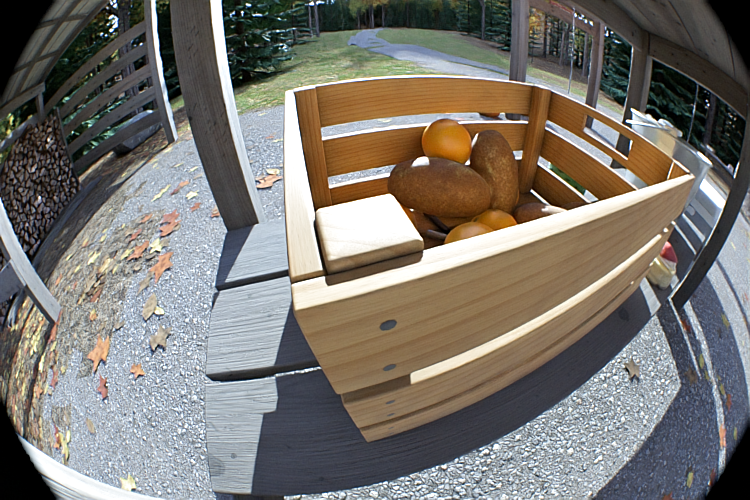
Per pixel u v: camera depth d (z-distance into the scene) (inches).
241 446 7.15
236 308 11.95
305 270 2.43
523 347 5.14
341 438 7.76
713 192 15.51
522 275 2.89
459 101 12.94
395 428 6.50
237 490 5.73
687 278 16.32
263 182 41.10
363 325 2.46
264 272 13.70
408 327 2.74
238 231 16.44
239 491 5.72
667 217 5.18
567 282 3.71
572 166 13.32
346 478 6.63
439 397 5.35
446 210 11.71
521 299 3.33
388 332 2.68
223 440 7.19
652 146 7.29
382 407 4.52
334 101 11.26
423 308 2.59
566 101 11.92
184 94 10.39
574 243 2.94
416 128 13.39
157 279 25.92
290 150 4.60
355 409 4.16
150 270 26.86
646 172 8.16
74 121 47.03
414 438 7.70
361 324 2.44
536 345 5.61
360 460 7.15
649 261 7.51
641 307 10.11
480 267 2.47
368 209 2.94
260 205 18.63
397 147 13.81
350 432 7.94
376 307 2.34
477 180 11.41
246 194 15.74
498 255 2.48
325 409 8.59
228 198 15.47
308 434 7.82
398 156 14.18
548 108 13.49
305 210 3.13
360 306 2.26
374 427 5.82
